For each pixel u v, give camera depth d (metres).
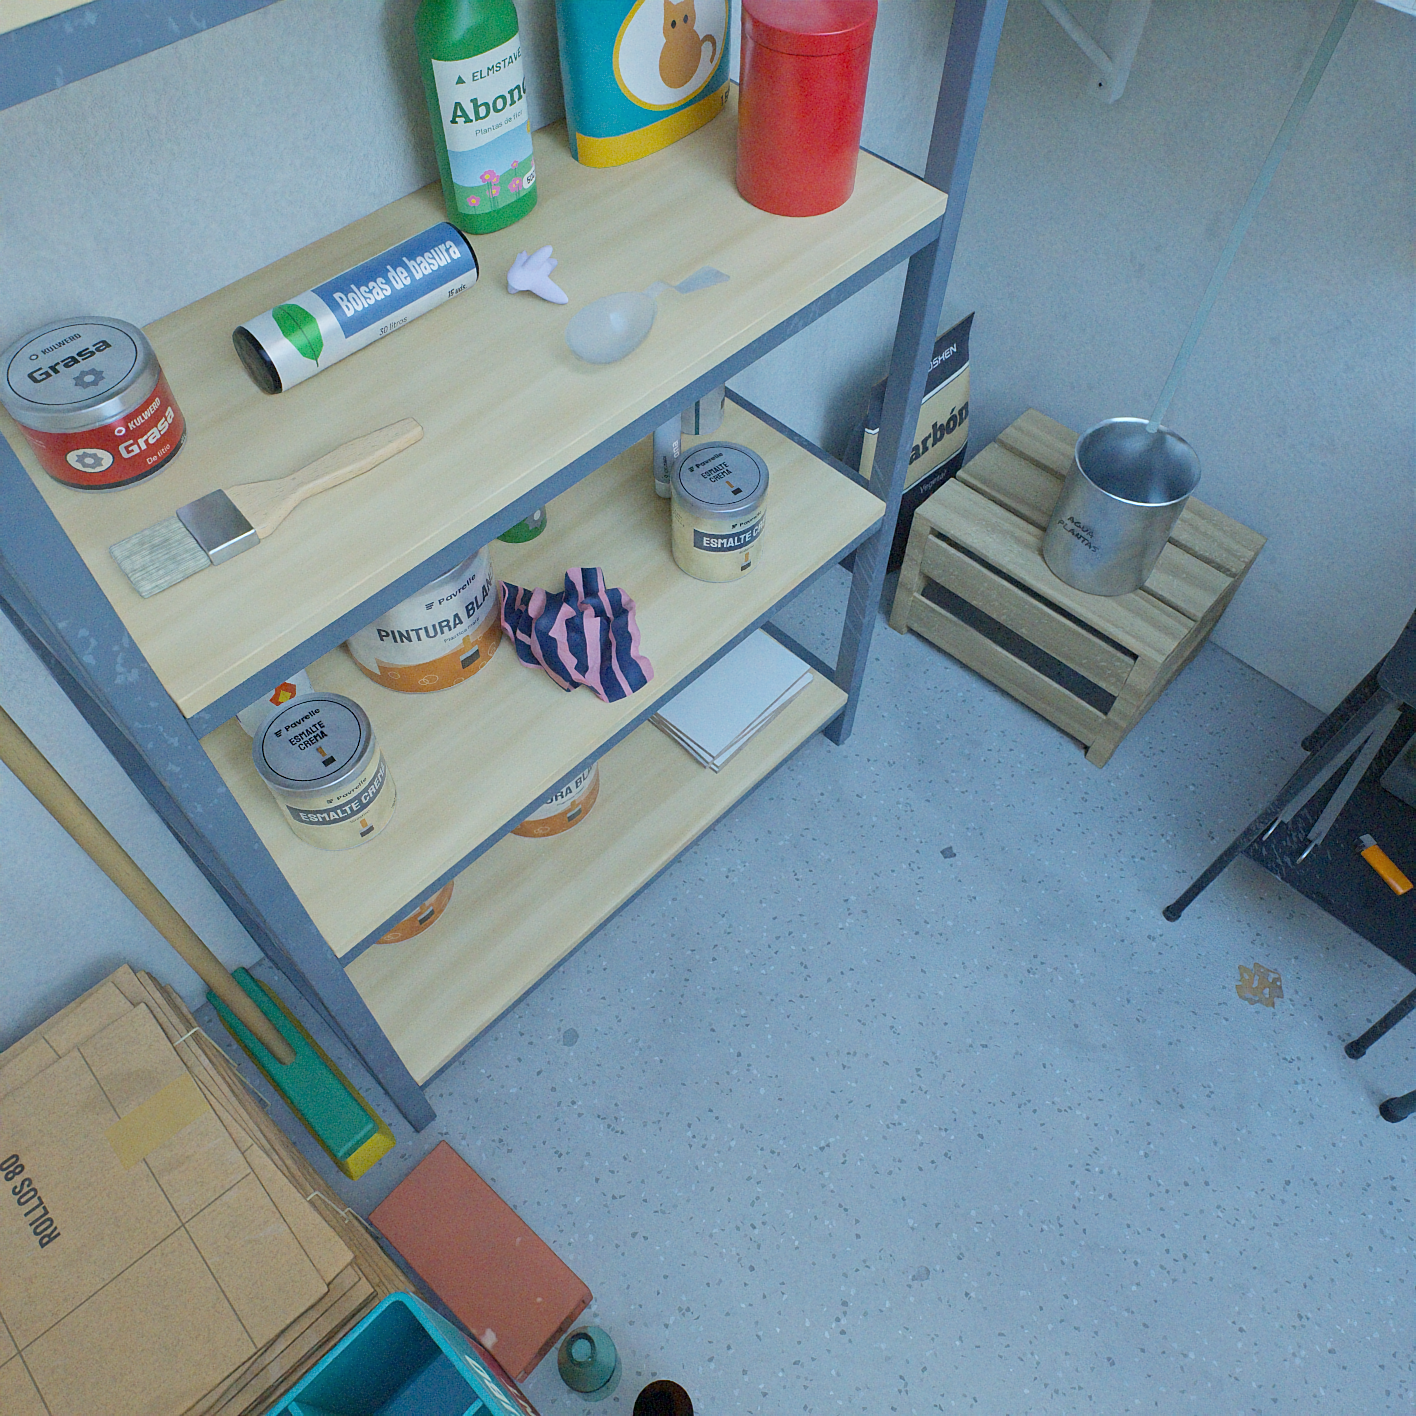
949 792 1.716
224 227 0.902
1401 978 1.564
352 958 1.050
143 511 0.790
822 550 1.287
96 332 0.784
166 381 0.801
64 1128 1.130
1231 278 1.497
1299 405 1.534
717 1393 1.280
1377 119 1.271
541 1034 1.503
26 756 0.834
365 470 0.808
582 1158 1.417
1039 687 1.723
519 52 0.887
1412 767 1.508
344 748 1.000
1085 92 1.488
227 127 0.857
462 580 1.073
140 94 0.799
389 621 1.071
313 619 0.745
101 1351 1.024
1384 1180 1.417
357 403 0.853
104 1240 1.074
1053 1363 1.301
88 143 0.794
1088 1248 1.369
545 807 1.442
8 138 0.756
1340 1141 1.442
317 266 0.945
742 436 1.388
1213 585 1.599
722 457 1.208
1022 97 1.554
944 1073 1.482
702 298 0.929
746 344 0.923
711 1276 1.346
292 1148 1.323
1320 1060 1.499
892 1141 1.434
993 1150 1.430
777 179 0.967
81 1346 1.026
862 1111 1.454
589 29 0.931
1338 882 1.418
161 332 0.895
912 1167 1.417
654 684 1.181
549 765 1.125
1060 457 1.736
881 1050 1.498
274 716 1.018
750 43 0.899
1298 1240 1.377
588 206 0.998
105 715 1.063
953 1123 1.447
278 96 0.871
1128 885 1.636
